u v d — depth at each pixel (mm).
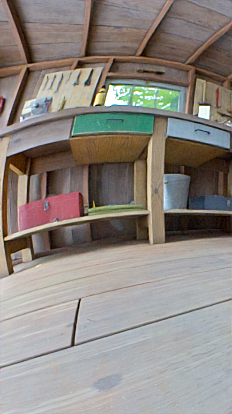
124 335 221
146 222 1210
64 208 760
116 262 630
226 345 217
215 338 229
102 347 194
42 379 127
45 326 215
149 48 517
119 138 720
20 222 594
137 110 633
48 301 300
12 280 464
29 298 308
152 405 134
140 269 527
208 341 222
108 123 591
